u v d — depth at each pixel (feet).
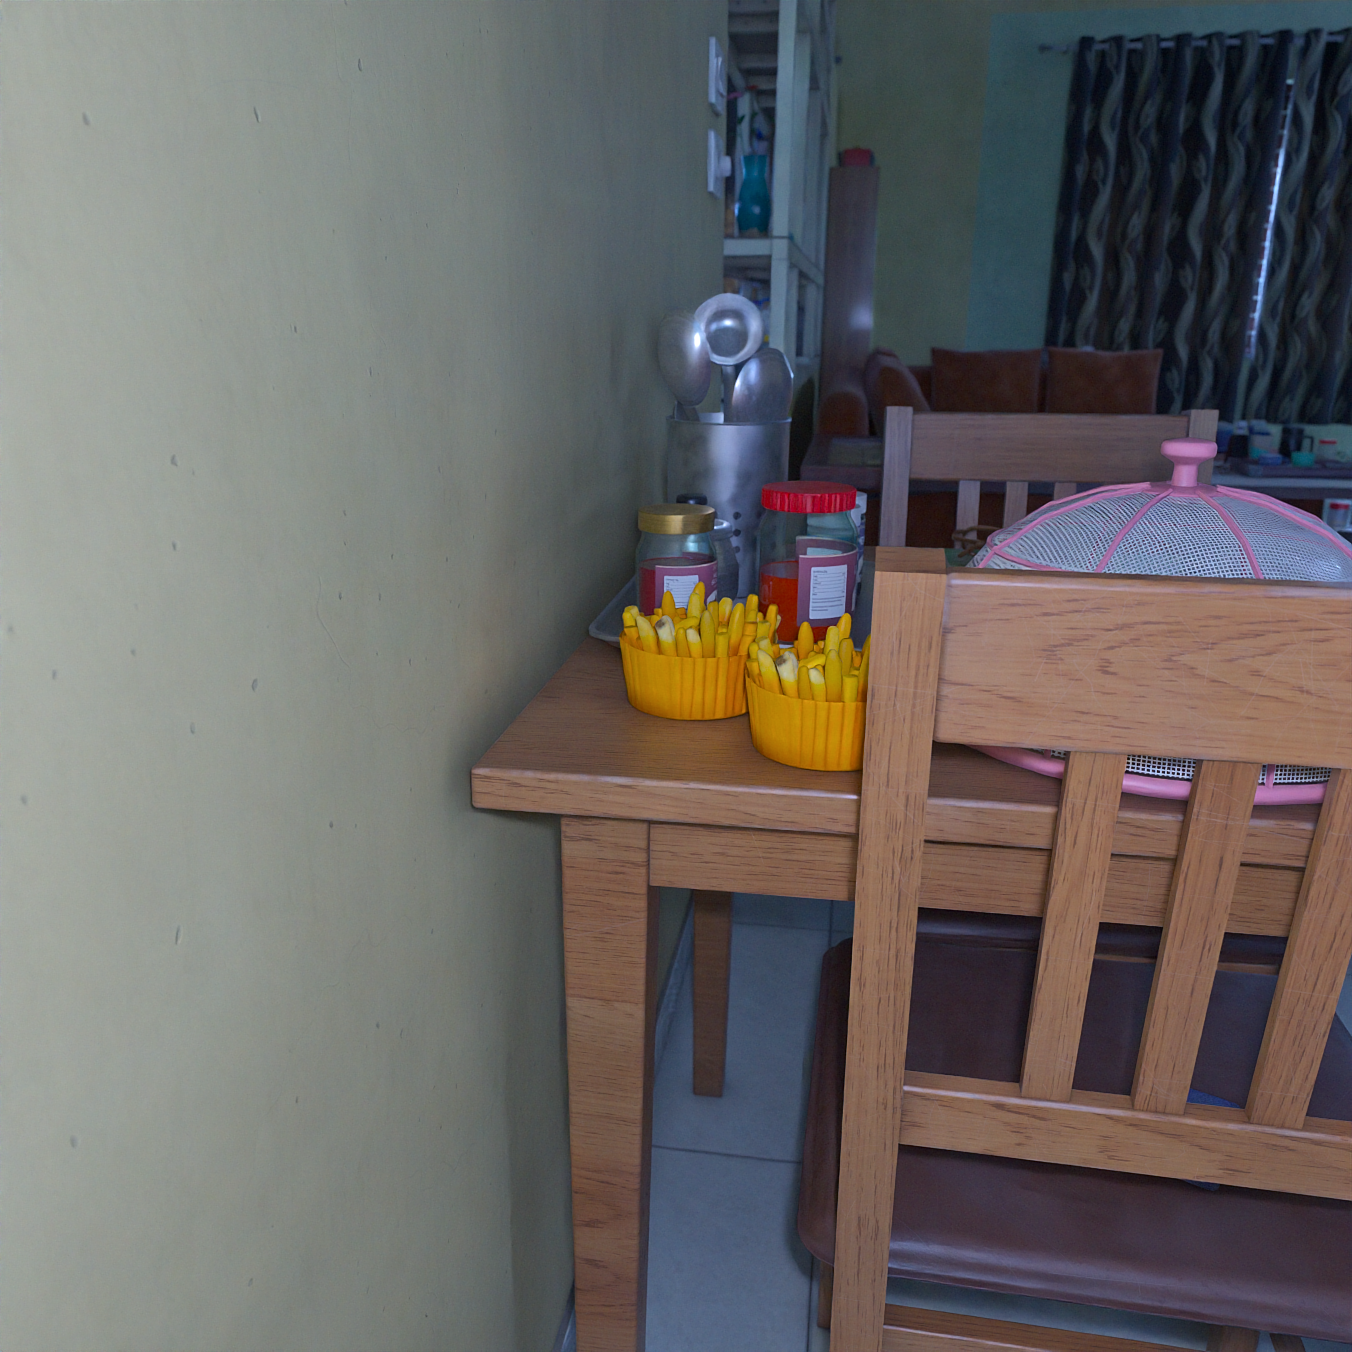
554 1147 3.531
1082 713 1.799
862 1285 2.348
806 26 10.871
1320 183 22.457
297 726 1.724
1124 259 23.351
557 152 2.976
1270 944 3.741
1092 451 4.808
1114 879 2.398
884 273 24.563
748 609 2.817
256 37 1.516
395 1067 2.191
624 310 3.902
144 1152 1.397
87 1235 1.298
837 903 7.027
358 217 1.841
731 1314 4.132
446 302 2.244
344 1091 1.965
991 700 1.817
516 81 2.609
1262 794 2.177
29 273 1.128
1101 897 1.944
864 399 13.228
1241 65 22.099
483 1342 2.882
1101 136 22.799
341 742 1.878
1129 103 22.838
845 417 12.787
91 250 1.216
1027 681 1.799
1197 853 1.878
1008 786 2.293
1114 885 2.402
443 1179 2.507
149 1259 1.421
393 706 2.086
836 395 12.852
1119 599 1.739
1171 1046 2.047
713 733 2.574
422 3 2.055
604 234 3.550
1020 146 23.475
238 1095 1.611
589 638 3.331
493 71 2.450
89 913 1.269
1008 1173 2.672
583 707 2.740
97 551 1.249
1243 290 23.183
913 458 4.890
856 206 20.497
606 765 2.386
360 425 1.887
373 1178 2.114
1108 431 4.778
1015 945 3.838
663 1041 5.548
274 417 1.609
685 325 3.469
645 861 2.536
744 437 3.619
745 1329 4.072
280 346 1.616
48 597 1.177
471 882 2.587
